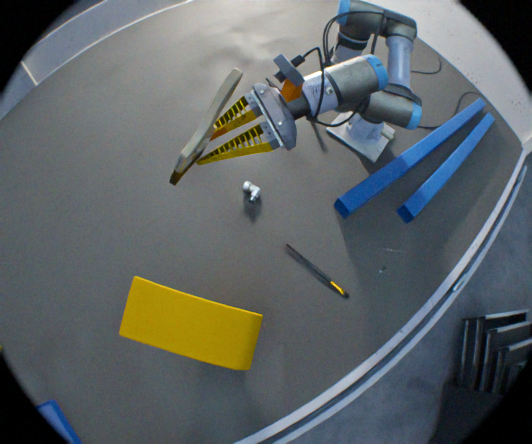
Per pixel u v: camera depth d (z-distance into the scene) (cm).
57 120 79.9
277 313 59.0
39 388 45.7
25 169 71.8
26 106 86.1
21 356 48.4
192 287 60.5
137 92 82.7
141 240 63.9
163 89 82.8
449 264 63.4
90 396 48.1
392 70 39.7
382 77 31.7
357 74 31.5
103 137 75.5
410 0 92.4
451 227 67.3
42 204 66.7
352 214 67.7
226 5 109.9
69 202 67.1
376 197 69.6
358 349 56.1
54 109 82.6
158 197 68.1
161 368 53.3
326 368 54.6
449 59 101.4
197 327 45.1
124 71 88.3
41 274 58.9
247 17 103.2
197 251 63.5
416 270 62.8
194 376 53.2
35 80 90.2
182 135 75.1
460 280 63.5
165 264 62.1
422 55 100.5
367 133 70.5
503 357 85.7
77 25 83.0
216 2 112.2
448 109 85.8
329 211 67.8
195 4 112.1
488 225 68.0
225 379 53.3
